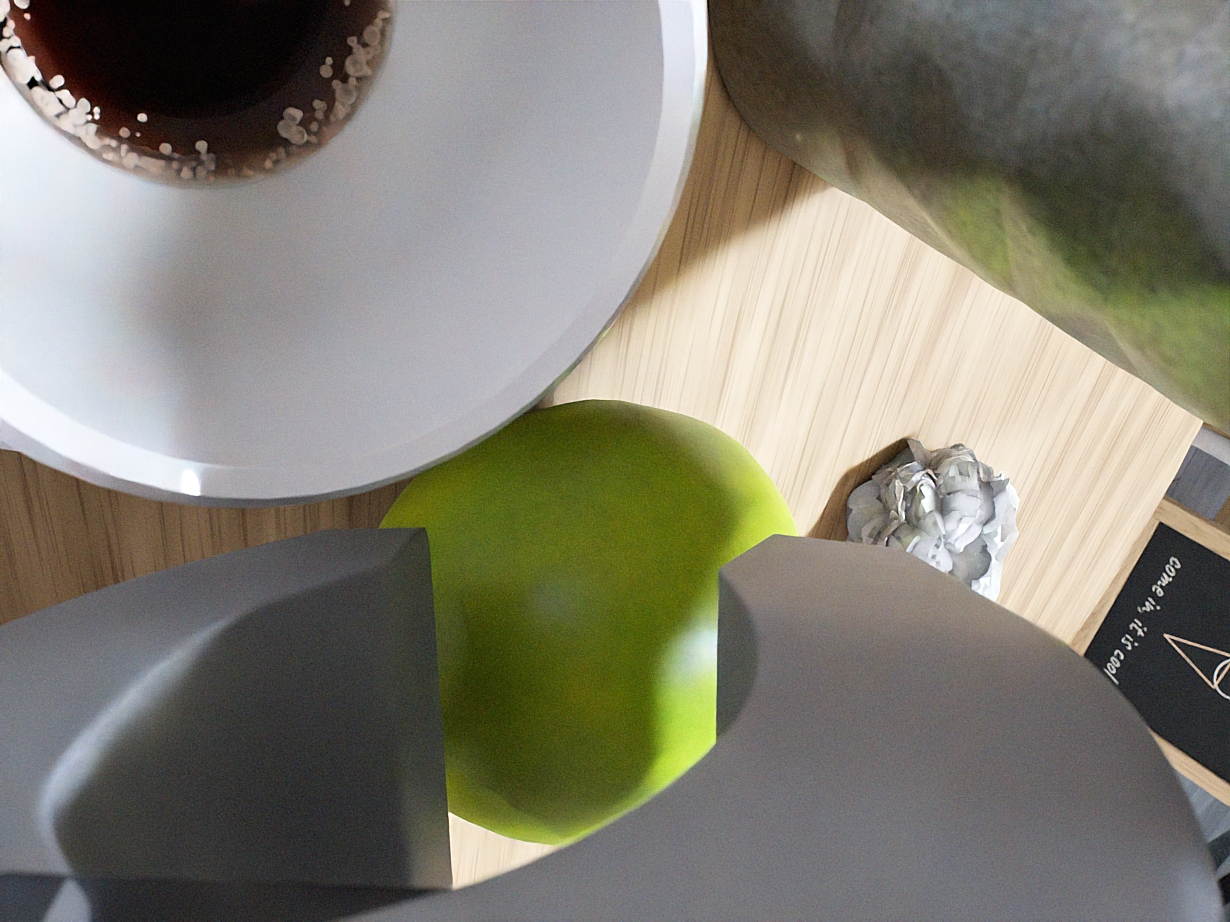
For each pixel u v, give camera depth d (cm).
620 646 13.2
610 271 9.4
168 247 10.7
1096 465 30.3
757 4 14.0
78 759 5.9
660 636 13.4
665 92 8.6
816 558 10.3
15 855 5.0
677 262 17.9
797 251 19.2
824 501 24.4
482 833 25.3
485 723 13.7
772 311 19.8
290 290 10.9
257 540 16.9
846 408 22.7
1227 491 243.5
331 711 9.2
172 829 7.2
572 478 14.0
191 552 16.4
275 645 8.4
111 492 15.1
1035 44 10.7
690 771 5.6
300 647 8.7
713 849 5.0
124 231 10.4
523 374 9.6
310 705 8.9
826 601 8.4
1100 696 6.5
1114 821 5.2
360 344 10.3
